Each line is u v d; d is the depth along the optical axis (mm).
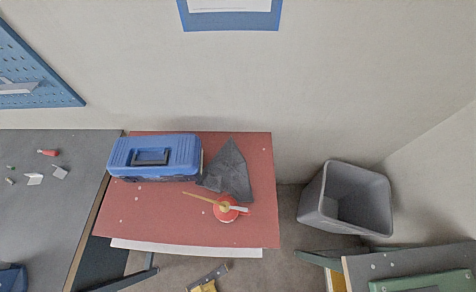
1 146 702
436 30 345
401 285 433
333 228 1021
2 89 454
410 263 489
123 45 408
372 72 468
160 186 621
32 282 419
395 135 771
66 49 406
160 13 347
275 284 1052
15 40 352
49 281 425
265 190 614
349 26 361
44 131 754
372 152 937
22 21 332
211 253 539
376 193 952
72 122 712
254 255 536
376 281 452
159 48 421
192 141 557
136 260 1121
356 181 1046
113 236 518
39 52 406
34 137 733
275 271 1097
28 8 311
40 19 334
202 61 460
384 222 807
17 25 339
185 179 547
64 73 474
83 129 759
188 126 732
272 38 400
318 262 765
